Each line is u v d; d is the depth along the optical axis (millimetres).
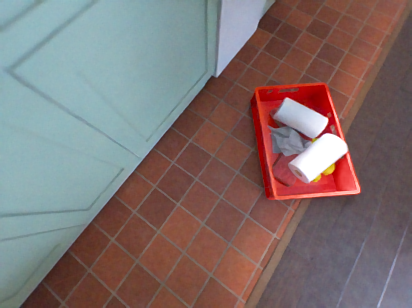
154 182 935
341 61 1154
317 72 1129
